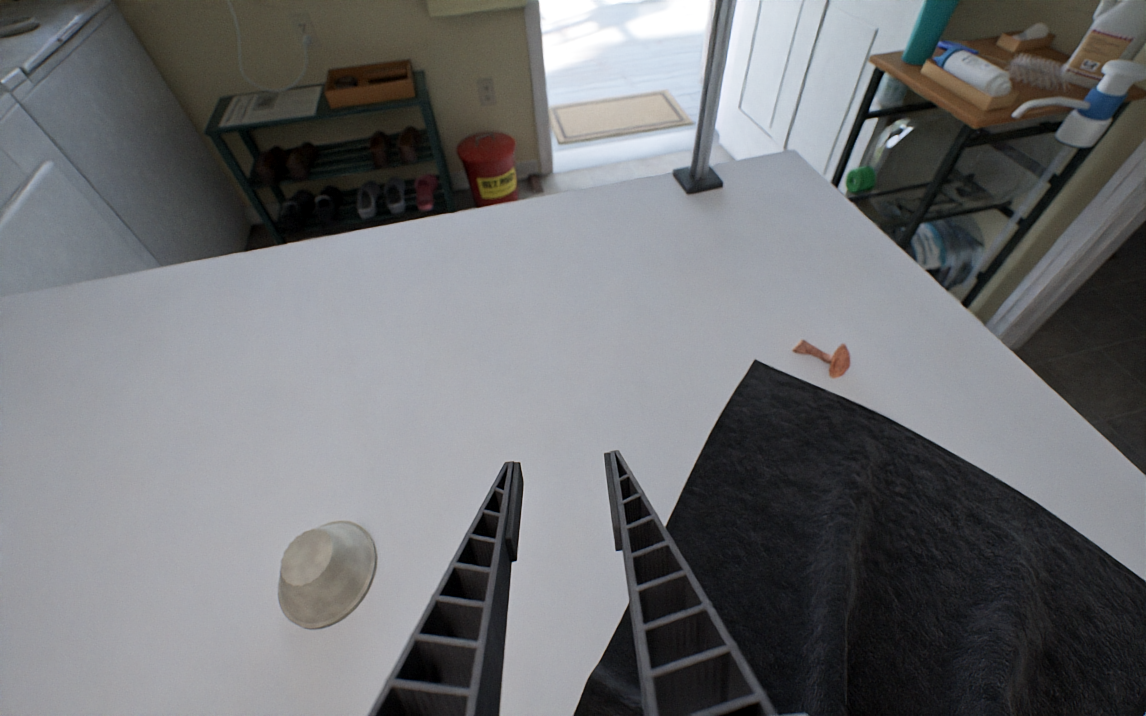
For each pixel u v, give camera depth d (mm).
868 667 374
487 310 629
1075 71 1152
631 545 134
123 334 624
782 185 782
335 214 2108
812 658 367
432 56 1997
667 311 618
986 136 1150
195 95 1898
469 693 95
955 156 1158
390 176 2316
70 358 601
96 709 376
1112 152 1243
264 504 475
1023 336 1613
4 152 1069
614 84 3115
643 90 3047
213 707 375
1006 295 1580
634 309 622
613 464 157
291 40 1846
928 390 532
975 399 523
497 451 503
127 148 1512
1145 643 377
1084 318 1777
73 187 1192
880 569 417
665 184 794
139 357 599
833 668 352
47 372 588
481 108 2192
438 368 573
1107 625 386
